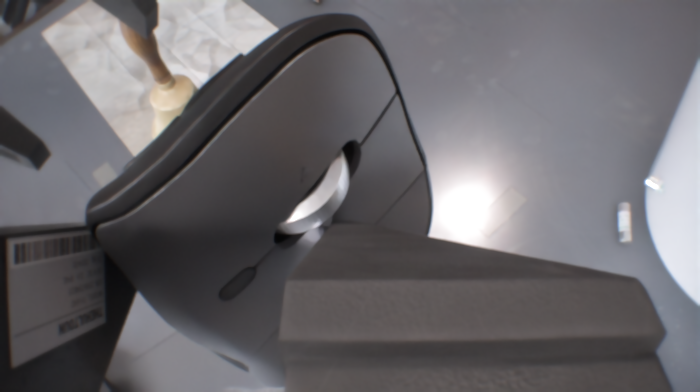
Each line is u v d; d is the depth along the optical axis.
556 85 0.530
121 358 0.445
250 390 0.421
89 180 0.542
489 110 0.525
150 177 0.088
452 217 0.474
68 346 0.091
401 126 0.131
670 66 0.526
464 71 0.552
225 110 0.089
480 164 0.497
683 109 0.367
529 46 0.559
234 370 0.430
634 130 0.495
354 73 0.107
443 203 0.482
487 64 0.553
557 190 0.474
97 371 0.101
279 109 0.095
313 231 0.119
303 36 0.094
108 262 0.108
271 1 0.640
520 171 0.488
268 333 0.133
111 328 0.109
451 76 0.551
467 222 0.470
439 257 0.052
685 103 0.364
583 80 0.530
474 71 0.551
